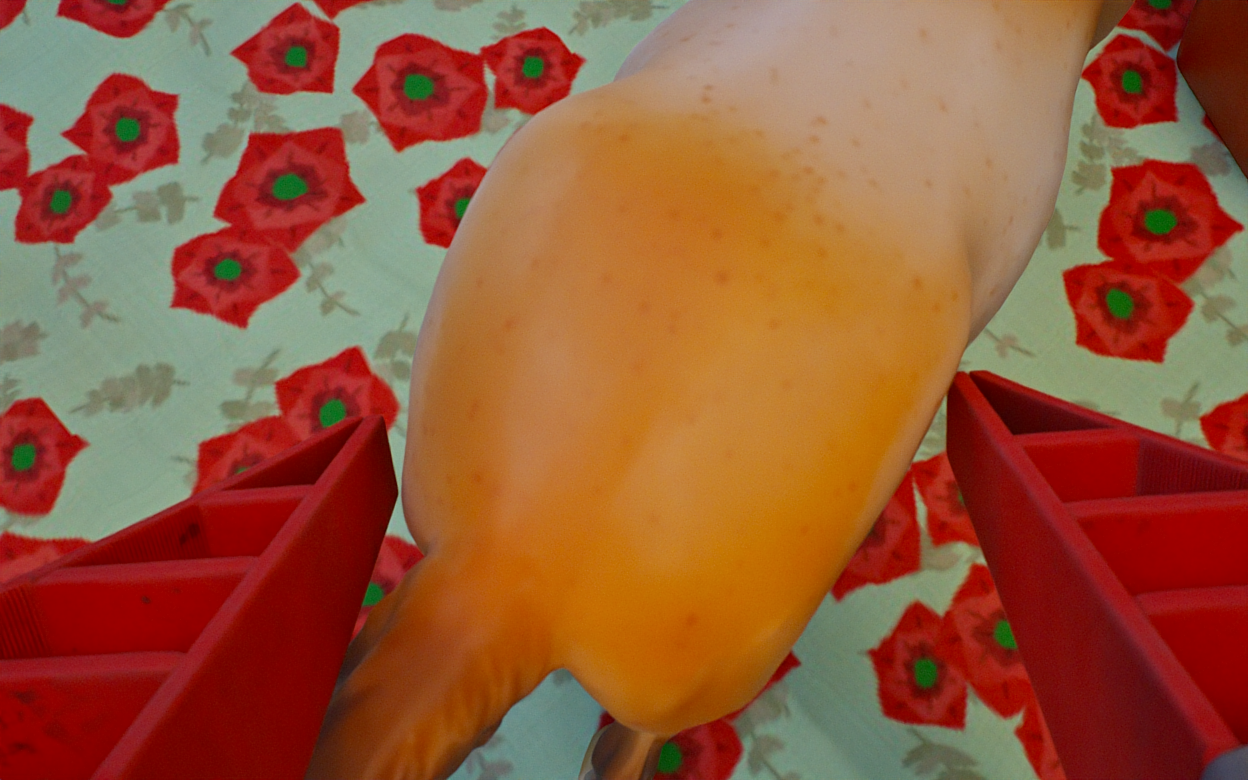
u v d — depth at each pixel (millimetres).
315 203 249
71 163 252
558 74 260
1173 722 68
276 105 257
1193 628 79
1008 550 105
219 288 243
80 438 232
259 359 238
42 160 252
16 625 98
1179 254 247
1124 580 95
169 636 100
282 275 244
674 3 266
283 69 260
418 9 265
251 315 241
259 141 254
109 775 71
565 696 218
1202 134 257
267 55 261
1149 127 257
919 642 221
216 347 239
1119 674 77
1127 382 238
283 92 258
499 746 215
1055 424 115
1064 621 89
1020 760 215
